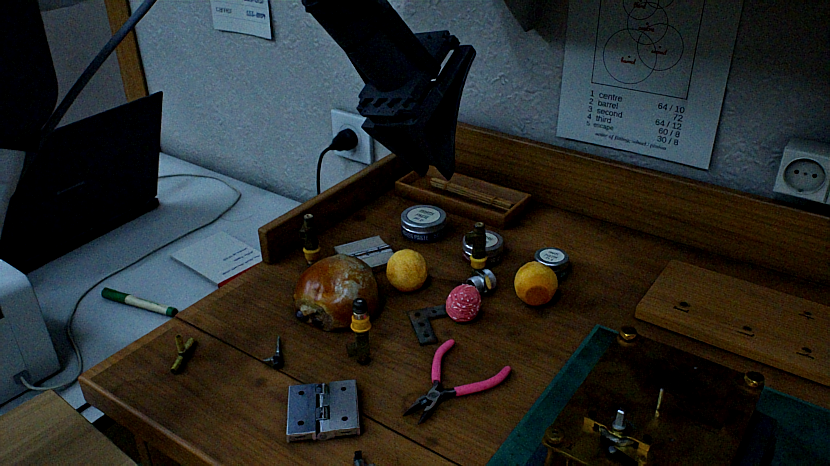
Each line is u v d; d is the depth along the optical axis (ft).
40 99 1.354
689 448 1.706
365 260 2.985
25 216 3.705
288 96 4.298
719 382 1.899
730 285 2.791
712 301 2.702
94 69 1.500
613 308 2.753
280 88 4.308
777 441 2.172
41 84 1.347
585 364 2.468
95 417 2.996
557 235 3.221
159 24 4.704
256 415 2.276
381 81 2.090
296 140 4.427
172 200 4.637
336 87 4.041
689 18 2.806
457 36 3.444
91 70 1.497
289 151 4.509
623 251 3.104
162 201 4.625
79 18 8.408
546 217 3.362
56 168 3.695
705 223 3.043
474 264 2.857
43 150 3.557
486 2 3.279
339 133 4.036
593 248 3.126
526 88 3.351
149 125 4.096
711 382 1.899
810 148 2.677
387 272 2.809
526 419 2.248
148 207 4.487
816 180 2.690
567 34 3.116
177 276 3.888
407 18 3.565
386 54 2.020
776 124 2.796
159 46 4.804
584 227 3.281
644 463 1.620
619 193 3.212
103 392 2.373
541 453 1.882
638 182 3.137
